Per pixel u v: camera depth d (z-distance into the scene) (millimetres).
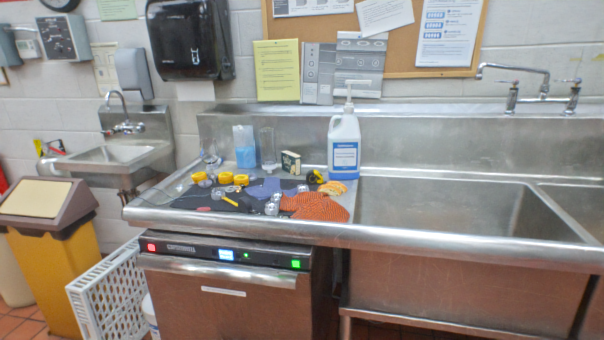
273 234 1016
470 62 1365
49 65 1861
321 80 1528
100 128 1942
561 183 1283
